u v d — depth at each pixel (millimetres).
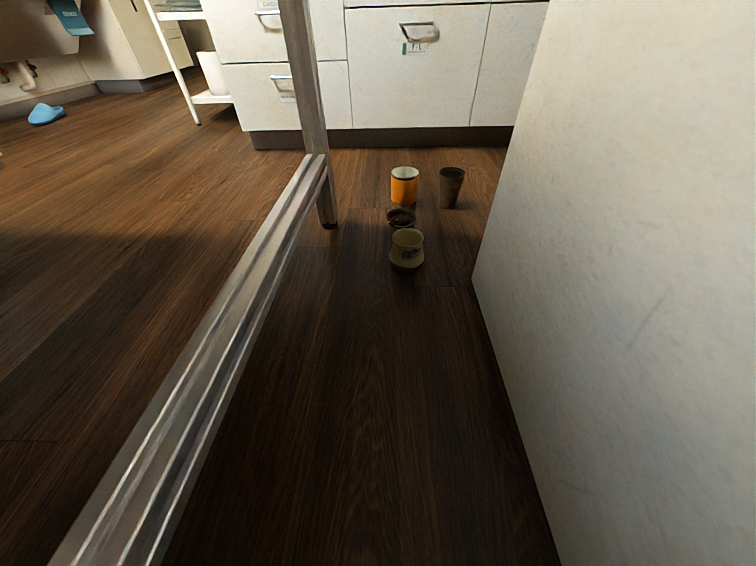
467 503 365
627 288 233
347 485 382
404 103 1153
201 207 952
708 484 174
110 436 434
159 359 531
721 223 167
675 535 194
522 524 349
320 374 500
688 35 186
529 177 393
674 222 195
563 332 317
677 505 193
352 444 418
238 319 316
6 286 689
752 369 153
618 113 242
